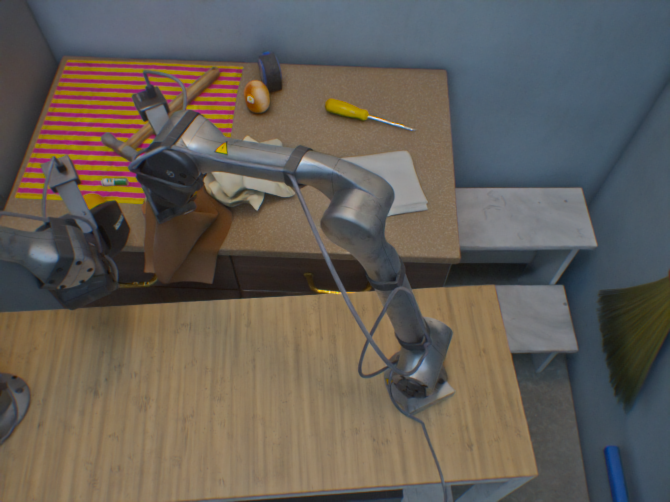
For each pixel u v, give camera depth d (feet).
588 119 4.894
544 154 5.281
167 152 2.220
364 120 4.179
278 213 3.807
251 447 3.184
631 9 4.002
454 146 5.233
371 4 4.040
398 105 4.291
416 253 3.673
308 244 3.694
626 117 4.859
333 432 3.229
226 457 3.156
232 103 4.273
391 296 2.459
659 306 4.247
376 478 3.114
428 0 3.998
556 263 5.665
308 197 3.873
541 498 5.643
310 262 3.851
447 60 4.425
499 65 4.448
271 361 3.426
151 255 3.688
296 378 3.378
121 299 4.421
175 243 3.495
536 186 5.675
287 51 4.406
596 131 5.010
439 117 4.239
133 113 4.210
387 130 4.171
